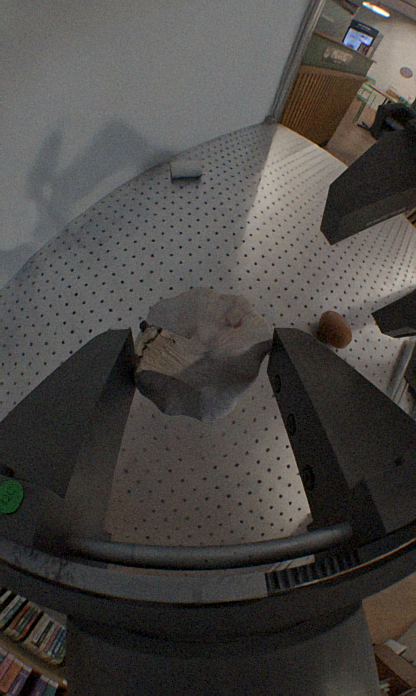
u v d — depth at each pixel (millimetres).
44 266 371
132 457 328
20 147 185
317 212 500
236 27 187
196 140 484
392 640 662
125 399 84
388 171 65
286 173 522
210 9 122
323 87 770
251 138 547
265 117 569
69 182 321
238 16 155
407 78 1684
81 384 65
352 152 1847
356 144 1946
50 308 357
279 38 250
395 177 65
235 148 521
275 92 472
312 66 545
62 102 175
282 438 370
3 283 341
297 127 1038
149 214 428
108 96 223
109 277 386
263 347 91
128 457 327
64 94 165
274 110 547
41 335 344
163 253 411
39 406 55
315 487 56
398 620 783
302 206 496
